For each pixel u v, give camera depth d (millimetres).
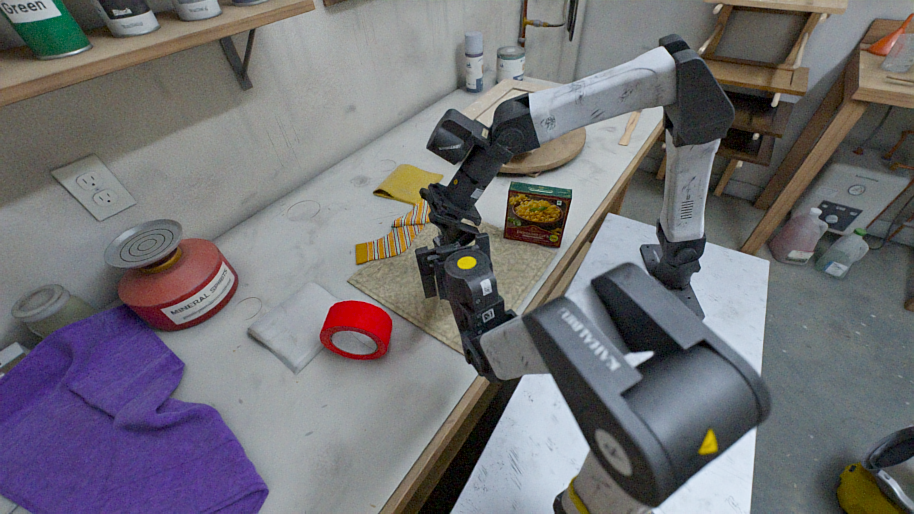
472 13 1366
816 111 1784
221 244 902
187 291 688
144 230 711
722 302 726
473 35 1282
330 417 599
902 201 1850
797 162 1947
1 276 644
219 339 713
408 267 812
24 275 667
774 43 1773
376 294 764
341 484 532
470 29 1393
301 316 726
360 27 1016
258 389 638
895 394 1425
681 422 195
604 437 215
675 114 503
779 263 1899
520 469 544
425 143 1186
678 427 193
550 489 525
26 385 628
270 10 640
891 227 1796
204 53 753
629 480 209
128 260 656
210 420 587
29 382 630
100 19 619
